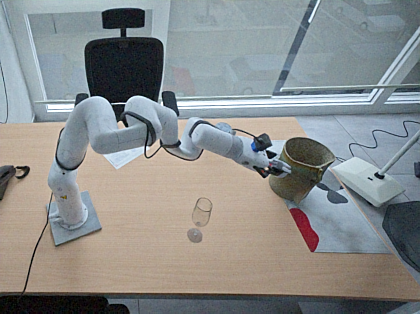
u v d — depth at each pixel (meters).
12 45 2.187
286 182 1.134
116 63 1.984
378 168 2.161
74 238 1.096
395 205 1.927
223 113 2.656
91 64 1.971
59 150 0.874
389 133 2.417
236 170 1.308
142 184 1.276
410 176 2.100
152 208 1.184
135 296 1.247
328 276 0.965
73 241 1.094
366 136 2.407
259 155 0.893
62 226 1.122
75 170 0.988
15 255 1.063
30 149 1.468
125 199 1.223
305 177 1.070
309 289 0.939
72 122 0.816
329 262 0.998
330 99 2.786
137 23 1.773
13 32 2.172
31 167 1.378
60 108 2.723
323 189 1.211
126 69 1.999
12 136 1.546
